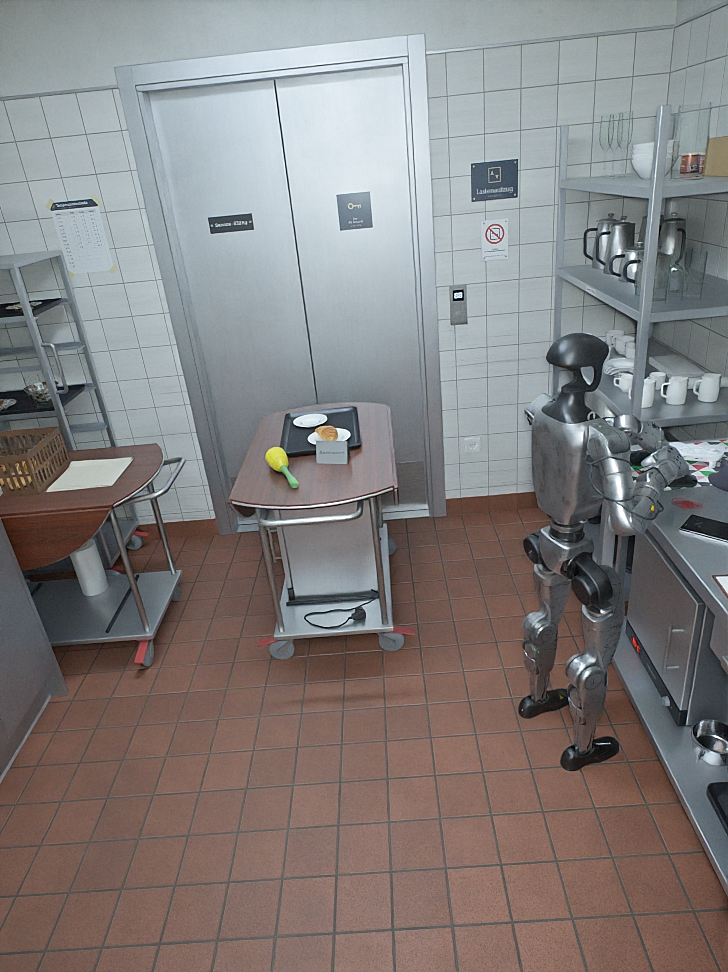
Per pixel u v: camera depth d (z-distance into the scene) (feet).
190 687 8.184
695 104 7.989
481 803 6.344
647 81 8.605
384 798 6.493
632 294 7.303
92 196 9.169
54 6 8.203
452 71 8.539
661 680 6.424
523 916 5.375
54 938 5.564
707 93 7.693
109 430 10.542
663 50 8.452
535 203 9.256
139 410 10.596
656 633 6.444
